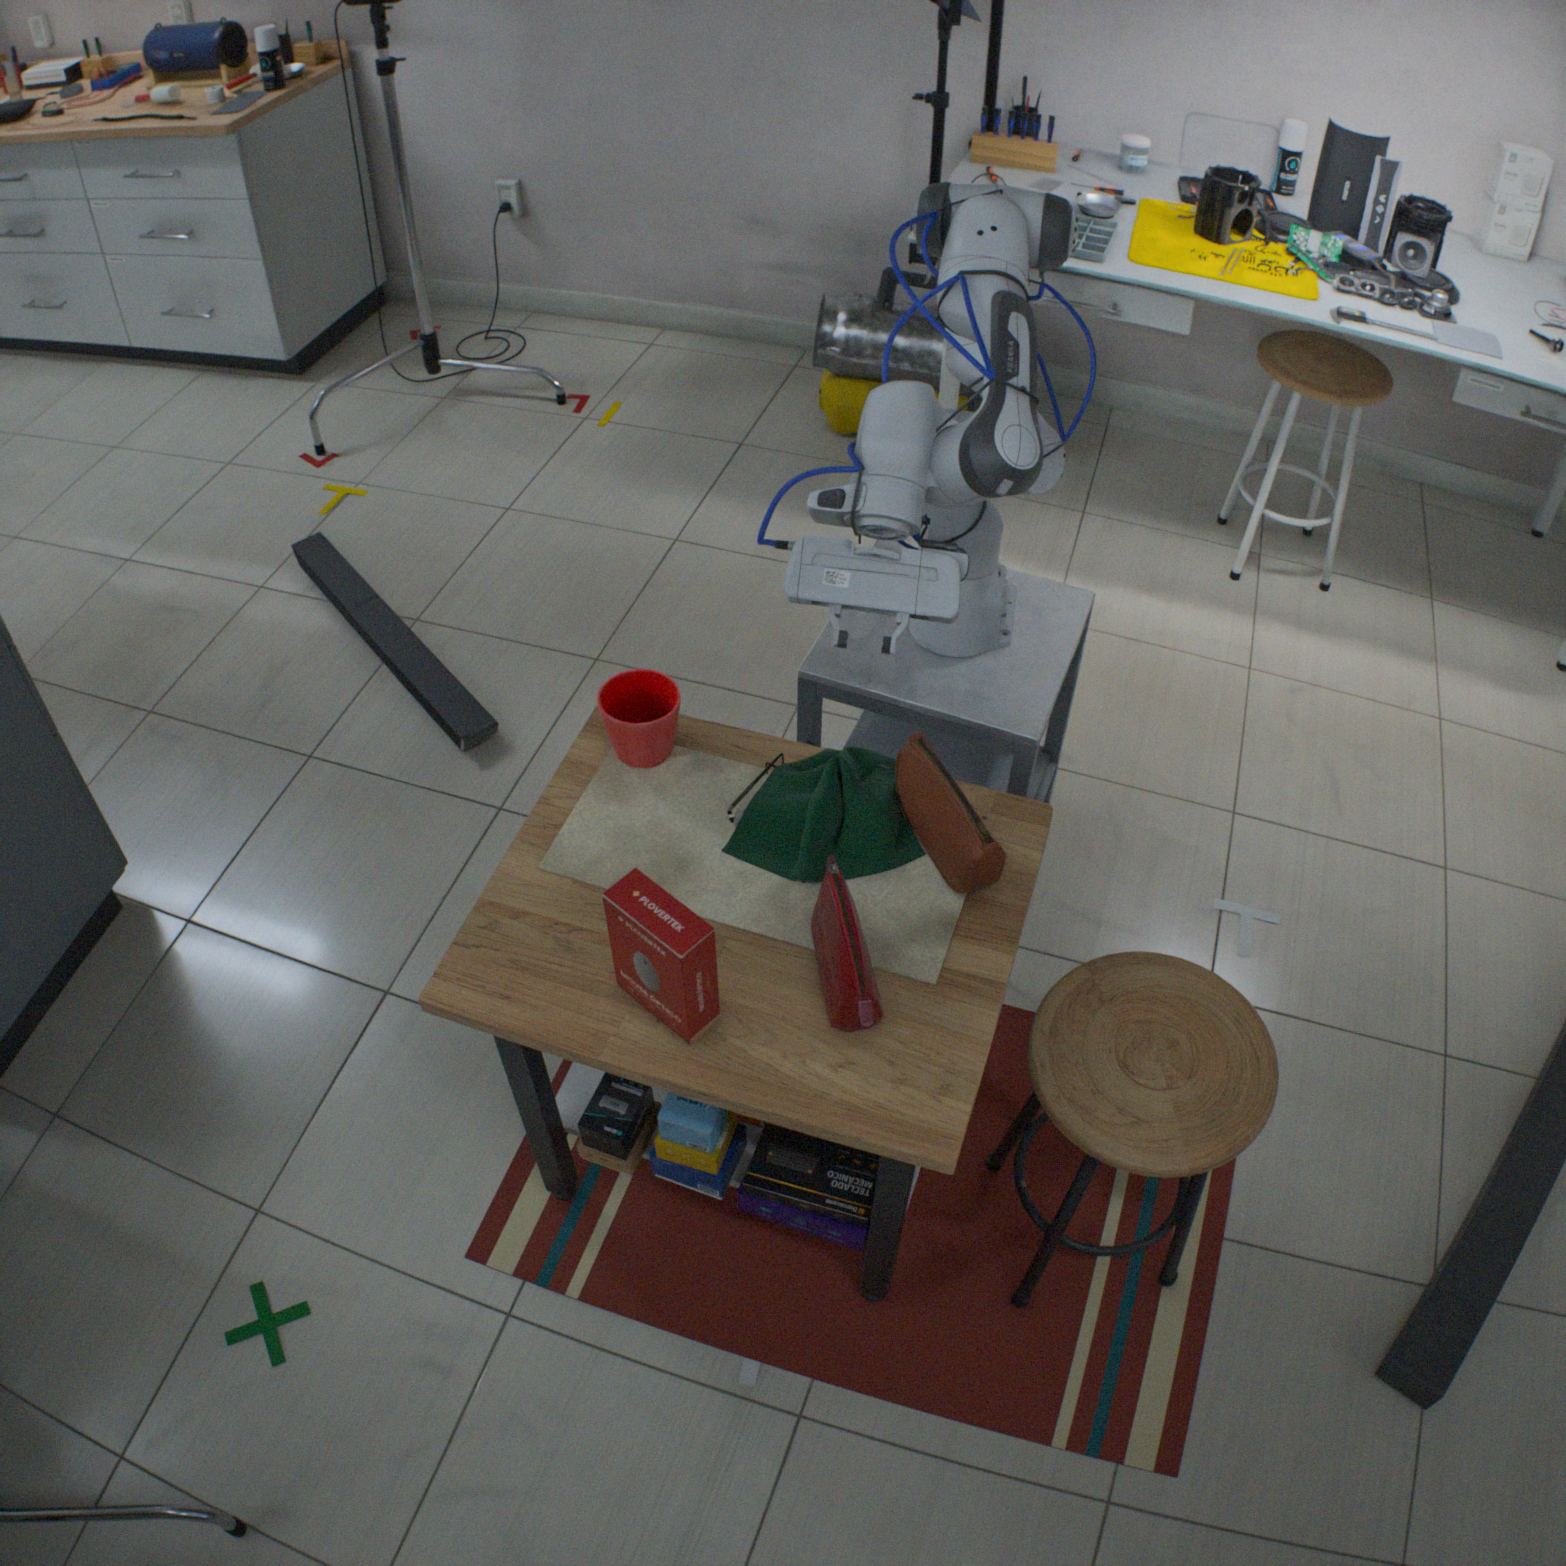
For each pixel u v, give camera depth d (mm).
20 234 3411
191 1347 1752
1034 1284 1771
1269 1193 1934
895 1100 1384
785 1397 1738
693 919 1333
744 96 3144
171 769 2551
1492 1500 1576
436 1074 2088
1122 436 3380
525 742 2595
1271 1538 1573
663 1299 1830
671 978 1353
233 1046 2112
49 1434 1639
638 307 3737
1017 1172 1778
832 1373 1755
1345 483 2740
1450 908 2309
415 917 2303
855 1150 1704
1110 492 3195
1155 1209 1918
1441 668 2770
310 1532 1580
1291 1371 1737
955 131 3044
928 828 1570
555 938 1526
